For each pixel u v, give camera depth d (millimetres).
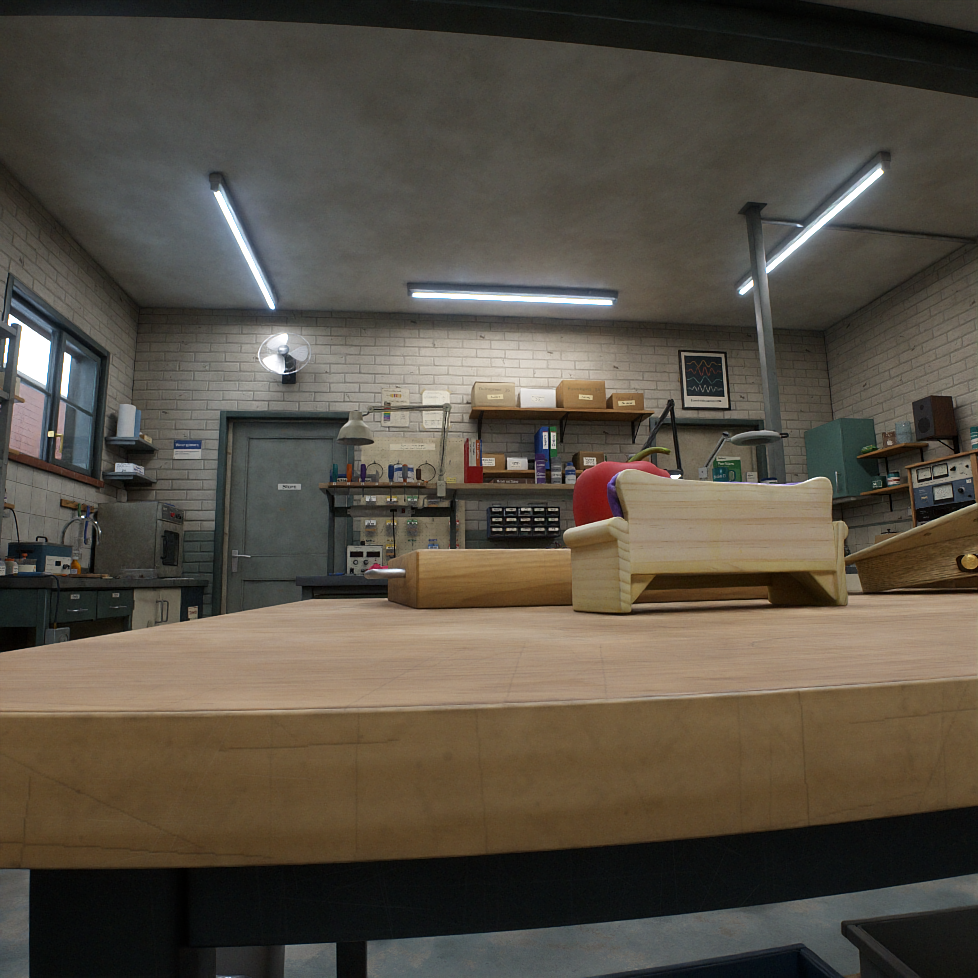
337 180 3292
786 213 3627
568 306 4910
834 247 4006
